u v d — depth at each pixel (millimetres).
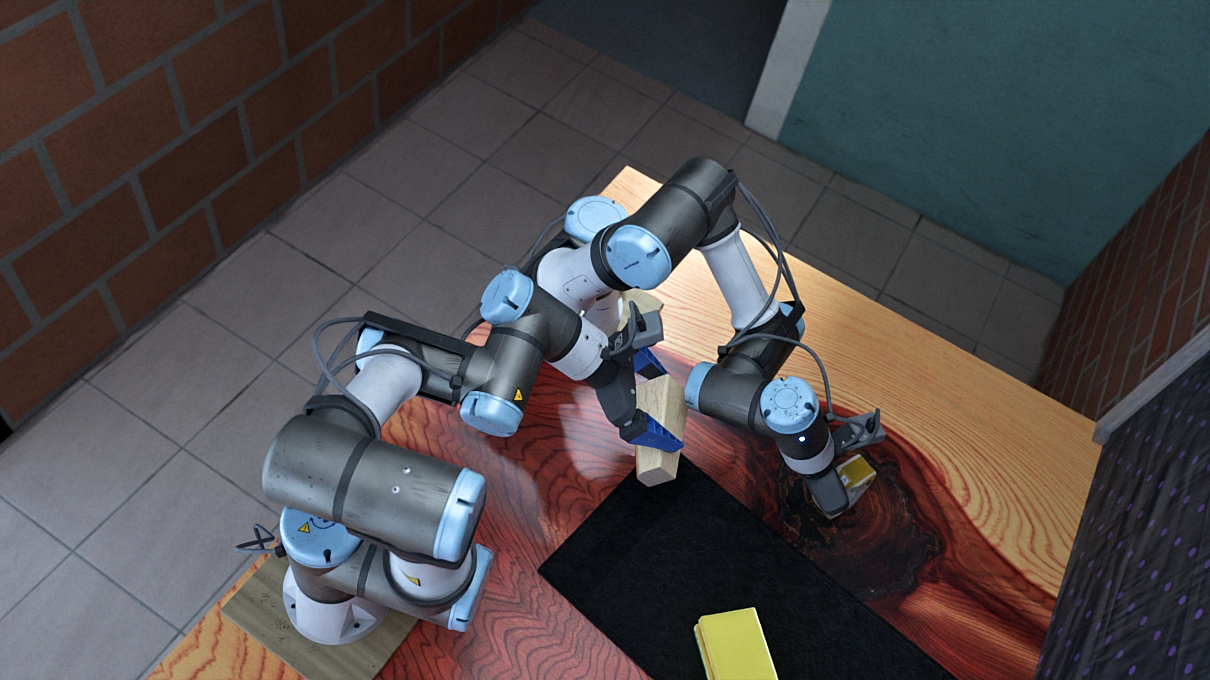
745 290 1084
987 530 1275
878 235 2778
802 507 1256
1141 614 987
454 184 2657
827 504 1110
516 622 1108
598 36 3168
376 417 800
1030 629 1197
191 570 1902
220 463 2050
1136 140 2369
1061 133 2460
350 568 923
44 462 1994
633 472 1246
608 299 1316
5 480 1959
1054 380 2346
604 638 1111
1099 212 2550
